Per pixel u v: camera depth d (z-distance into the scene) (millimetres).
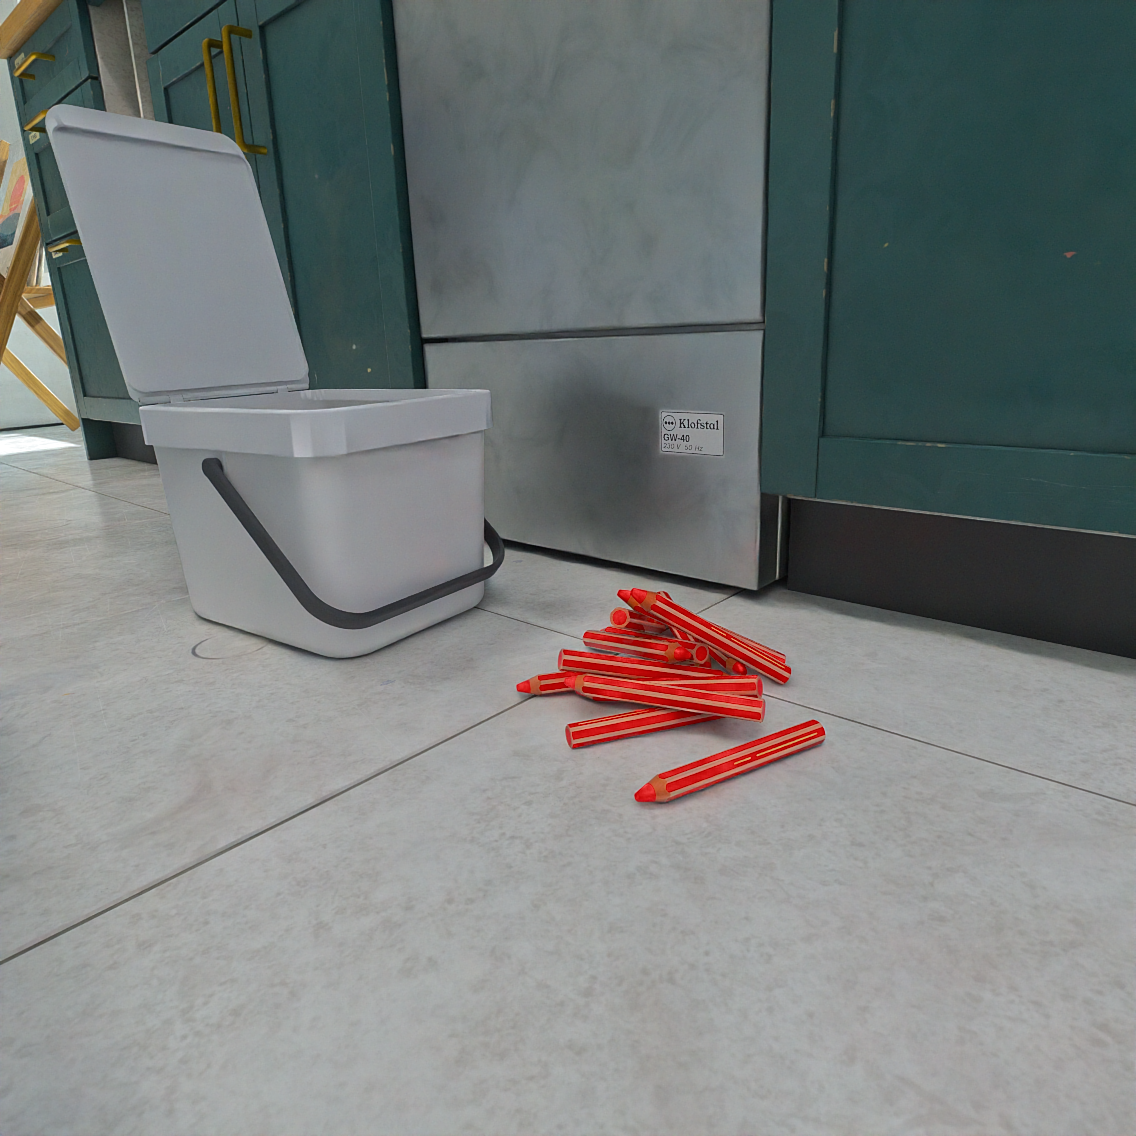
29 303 2223
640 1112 241
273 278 789
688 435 694
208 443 596
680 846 368
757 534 672
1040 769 417
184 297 711
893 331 550
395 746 470
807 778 419
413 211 870
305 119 962
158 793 429
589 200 704
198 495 638
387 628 612
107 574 871
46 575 877
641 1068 256
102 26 1356
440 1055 263
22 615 741
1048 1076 245
